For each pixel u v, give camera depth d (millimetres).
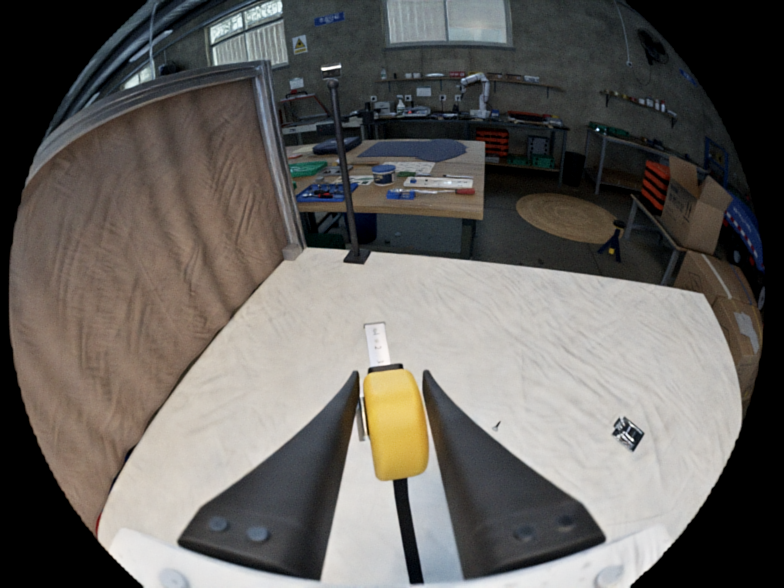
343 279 800
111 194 371
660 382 449
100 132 307
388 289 753
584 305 647
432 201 1235
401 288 752
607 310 625
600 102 3168
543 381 507
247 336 660
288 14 3437
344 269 837
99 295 373
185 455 430
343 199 1309
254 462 429
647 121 2995
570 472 369
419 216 2993
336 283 789
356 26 3456
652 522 250
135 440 433
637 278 1989
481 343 594
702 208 1284
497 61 3335
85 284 342
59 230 275
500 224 2764
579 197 3271
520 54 3164
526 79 3230
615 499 312
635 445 366
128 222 418
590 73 2958
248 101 639
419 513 360
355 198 1327
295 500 58
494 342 593
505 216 2894
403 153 1909
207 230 616
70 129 217
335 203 1302
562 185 3597
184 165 518
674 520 222
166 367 533
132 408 442
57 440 242
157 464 408
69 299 314
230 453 440
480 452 77
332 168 1761
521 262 2258
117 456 385
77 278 326
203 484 391
